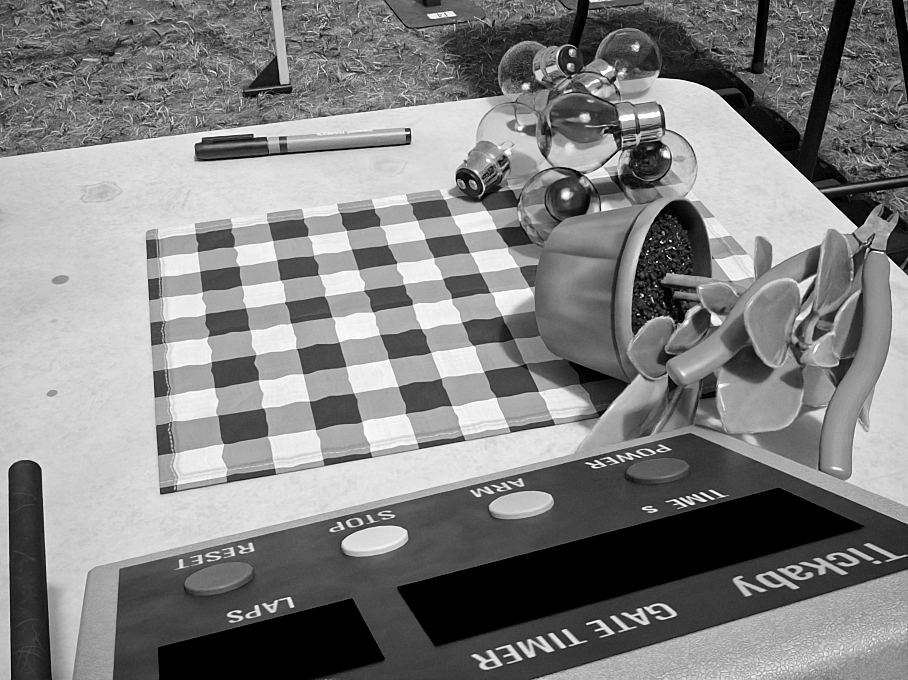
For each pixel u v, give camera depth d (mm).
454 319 575
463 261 619
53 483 483
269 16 2988
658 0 3046
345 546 361
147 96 2587
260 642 300
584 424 510
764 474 371
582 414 514
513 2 3045
